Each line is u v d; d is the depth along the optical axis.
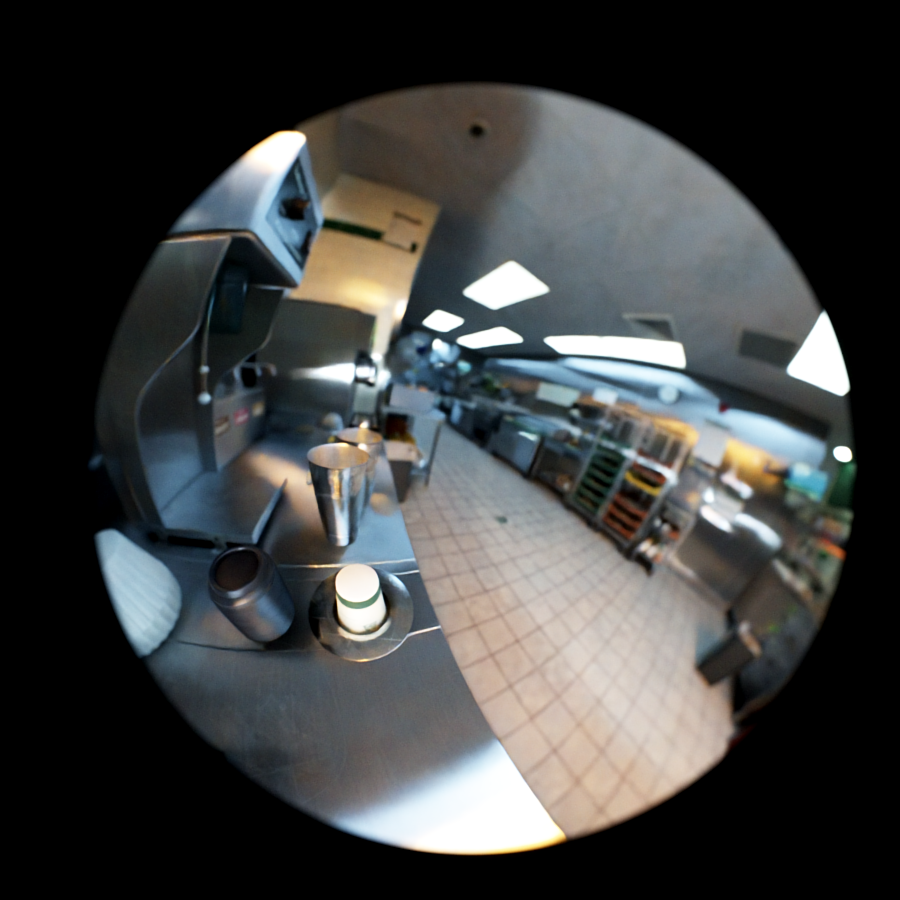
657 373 2.189
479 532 1.904
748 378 0.958
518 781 0.062
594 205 0.520
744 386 1.104
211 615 0.099
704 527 1.599
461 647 0.858
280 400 0.684
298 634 0.154
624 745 0.309
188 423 0.184
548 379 4.151
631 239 0.636
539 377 4.382
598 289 1.349
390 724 0.106
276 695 0.080
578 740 0.395
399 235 0.855
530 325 2.904
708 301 0.672
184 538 0.140
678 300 0.886
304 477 0.452
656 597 1.406
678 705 0.408
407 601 0.265
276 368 0.615
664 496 2.146
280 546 0.253
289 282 0.194
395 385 1.722
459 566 1.437
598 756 0.295
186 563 0.118
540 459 3.656
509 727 0.484
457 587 1.250
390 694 0.138
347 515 0.293
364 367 0.884
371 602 0.197
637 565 1.910
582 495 3.039
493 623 1.045
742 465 1.222
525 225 0.893
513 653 0.872
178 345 0.069
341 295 0.928
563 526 2.433
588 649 0.915
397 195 0.659
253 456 0.431
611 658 0.840
